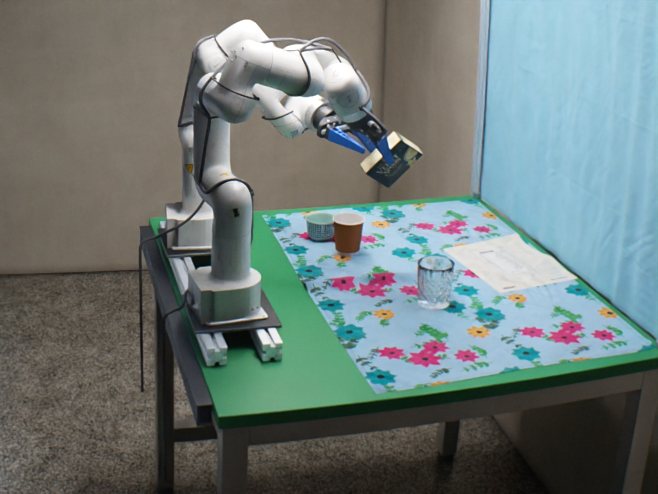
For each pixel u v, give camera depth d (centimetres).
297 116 245.0
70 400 342.7
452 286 231.9
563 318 212.4
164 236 254.8
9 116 434.9
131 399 343.5
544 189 252.7
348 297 228.6
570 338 203.2
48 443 316.0
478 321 213.8
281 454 308.6
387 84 440.9
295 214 280.7
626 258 212.6
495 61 279.3
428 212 279.2
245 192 207.6
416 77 403.4
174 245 247.3
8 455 308.8
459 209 280.5
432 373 193.1
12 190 440.1
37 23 429.9
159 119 441.0
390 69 436.5
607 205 221.3
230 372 196.8
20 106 434.7
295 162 449.6
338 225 250.5
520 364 194.0
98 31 432.7
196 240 246.2
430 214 277.6
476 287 230.7
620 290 214.3
